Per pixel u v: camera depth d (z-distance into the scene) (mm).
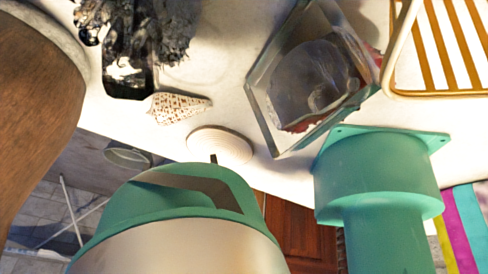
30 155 180
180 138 350
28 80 174
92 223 3371
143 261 60
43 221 3108
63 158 2619
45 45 191
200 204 96
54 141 198
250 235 76
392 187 246
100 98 292
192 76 247
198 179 90
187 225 70
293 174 408
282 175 416
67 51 209
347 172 277
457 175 355
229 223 75
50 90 187
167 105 251
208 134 322
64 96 199
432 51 197
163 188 104
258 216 106
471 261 331
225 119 301
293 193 478
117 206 103
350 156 282
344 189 271
